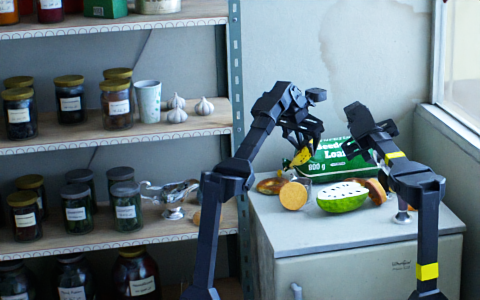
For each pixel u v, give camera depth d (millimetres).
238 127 2174
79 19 2010
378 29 2562
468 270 2397
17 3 1944
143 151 2412
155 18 2024
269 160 2577
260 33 2426
